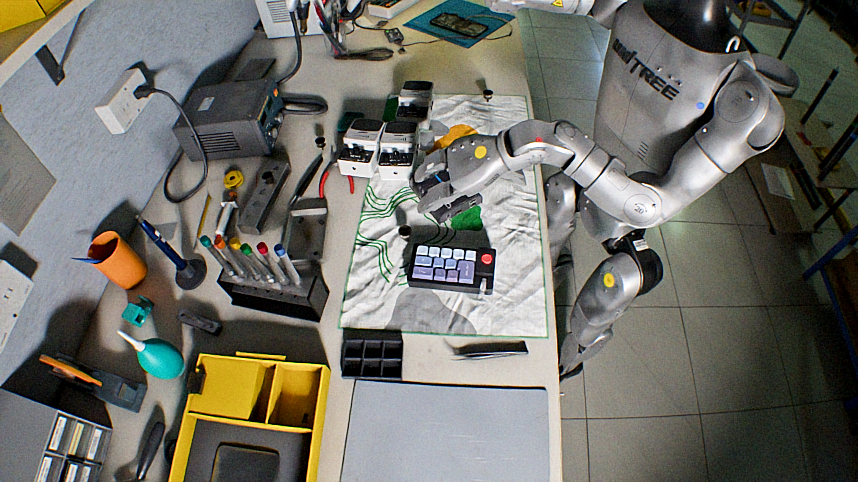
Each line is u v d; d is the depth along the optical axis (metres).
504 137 0.596
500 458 0.505
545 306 0.630
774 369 1.238
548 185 0.908
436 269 0.646
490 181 0.588
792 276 1.443
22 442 0.406
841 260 1.264
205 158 0.810
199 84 0.967
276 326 0.635
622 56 0.536
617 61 0.550
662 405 1.224
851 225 1.502
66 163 0.591
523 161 0.556
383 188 0.785
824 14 2.934
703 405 1.205
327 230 0.728
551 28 2.590
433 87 0.897
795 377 1.209
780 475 1.029
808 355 1.247
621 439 1.177
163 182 0.841
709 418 1.177
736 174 1.780
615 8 0.552
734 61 0.422
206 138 0.807
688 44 0.447
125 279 0.660
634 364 1.314
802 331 1.304
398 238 0.716
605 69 0.590
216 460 0.508
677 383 1.259
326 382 0.565
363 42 1.110
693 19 0.443
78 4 0.379
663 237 1.600
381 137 0.792
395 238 0.717
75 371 0.499
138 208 0.787
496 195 0.761
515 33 1.100
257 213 0.736
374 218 0.745
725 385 1.233
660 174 0.575
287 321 0.639
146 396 0.569
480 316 0.627
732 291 1.434
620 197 0.530
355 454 0.517
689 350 1.321
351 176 0.802
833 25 2.701
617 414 1.225
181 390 0.575
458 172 0.597
